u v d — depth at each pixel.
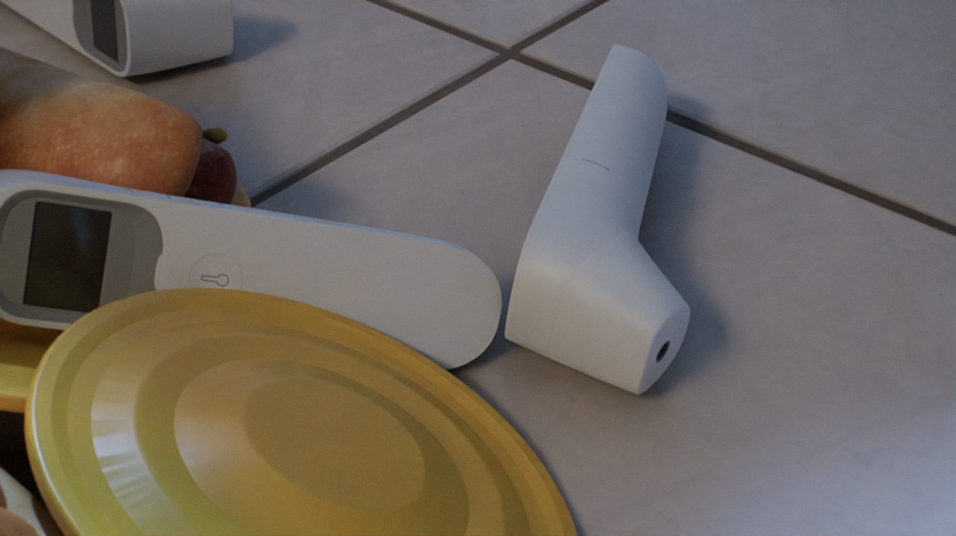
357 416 0.302
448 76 0.498
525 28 0.528
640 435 0.344
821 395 0.354
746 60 0.501
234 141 0.467
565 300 0.342
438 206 0.431
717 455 0.338
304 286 0.347
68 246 0.331
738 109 0.473
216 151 0.380
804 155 0.448
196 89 0.497
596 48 0.512
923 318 0.378
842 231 0.412
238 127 0.474
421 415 0.324
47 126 0.369
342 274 0.349
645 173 0.395
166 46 0.490
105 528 0.247
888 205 0.426
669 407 0.352
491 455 0.326
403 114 0.481
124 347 0.297
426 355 0.359
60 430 0.264
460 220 0.424
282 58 0.514
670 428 0.346
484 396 0.358
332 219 0.427
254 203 0.439
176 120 0.366
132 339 0.301
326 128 0.471
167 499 0.258
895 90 0.480
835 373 0.361
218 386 0.293
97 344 0.293
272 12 0.546
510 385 0.361
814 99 0.477
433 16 0.540
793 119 0.466
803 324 0.377
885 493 0.325
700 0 0.542
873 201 0.428
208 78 0.503
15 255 0.329
